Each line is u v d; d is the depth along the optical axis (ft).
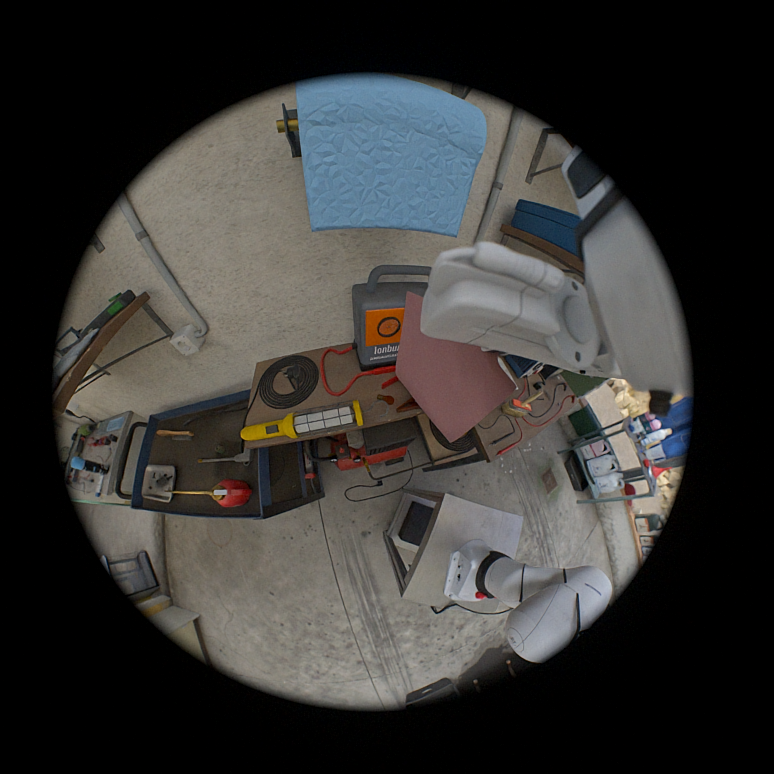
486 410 0.741
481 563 0.887
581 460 2.967
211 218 0.457
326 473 3.672
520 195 0.568
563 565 1.846
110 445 0.858
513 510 3.075
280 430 1.067
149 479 1.009
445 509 1.460
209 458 1.350
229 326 1.125
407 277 1.229
